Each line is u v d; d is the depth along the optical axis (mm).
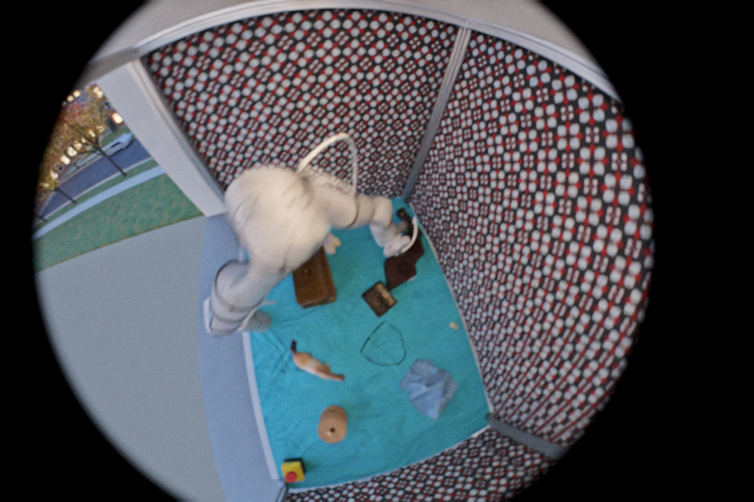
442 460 393
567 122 206
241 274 233
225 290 240
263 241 153
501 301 485
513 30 193
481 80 358
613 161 145
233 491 691
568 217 258
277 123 503
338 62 386
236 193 162
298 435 486
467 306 659
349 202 308
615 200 158
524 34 179
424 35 336
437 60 400
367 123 580
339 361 627
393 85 469
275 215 155
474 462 329
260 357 623
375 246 856
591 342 203
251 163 610
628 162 121
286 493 342
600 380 163
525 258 387
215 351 1271
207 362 1219
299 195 177
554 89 202
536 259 353
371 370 610
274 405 538
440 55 386
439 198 719
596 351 189
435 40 346
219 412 1029
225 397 1097
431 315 705
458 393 547
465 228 615
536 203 327
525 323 391
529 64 221
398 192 964
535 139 289
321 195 268
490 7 274
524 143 320
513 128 332
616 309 160
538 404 303
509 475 216
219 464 801
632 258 136
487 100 367
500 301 489
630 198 131
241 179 163
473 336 627
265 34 285
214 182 587
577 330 239
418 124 609
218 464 800
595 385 170
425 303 730
